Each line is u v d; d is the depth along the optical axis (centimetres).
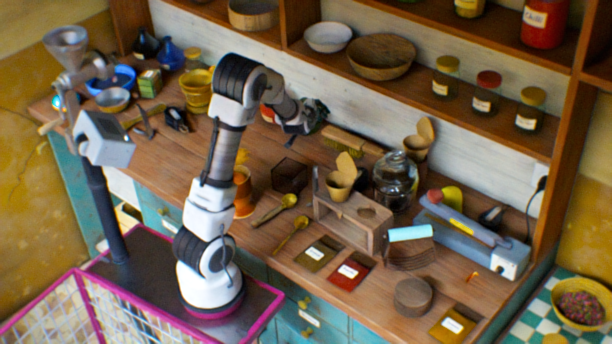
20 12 242.0
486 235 189.6
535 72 180.8
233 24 223.9
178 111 244.6
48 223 288.6
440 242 199.3
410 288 182.6
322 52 207.4
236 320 180.0
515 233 202.5
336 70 203.9
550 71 177.8
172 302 185.1
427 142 211.3
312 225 207.8
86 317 291.4
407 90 194.5
